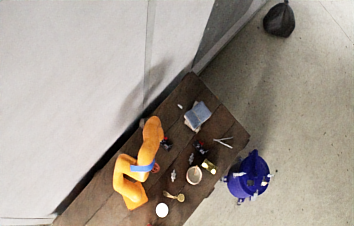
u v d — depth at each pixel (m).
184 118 1.836
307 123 2.740
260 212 2.383
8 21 0.423
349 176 2.643
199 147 1.772
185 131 1.811
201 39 1.818
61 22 0.578
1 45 0.443
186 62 1.926
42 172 1.039
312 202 2.484
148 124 1.341
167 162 1.734
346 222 2.470
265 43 2.950
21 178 0.889
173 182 1.702
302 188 2.513
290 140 2.645
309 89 2.876
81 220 1.540
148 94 1.672
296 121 2.722
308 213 2.443
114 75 1.060
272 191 2.459
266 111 2.695
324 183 2.566
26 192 1.006
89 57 0.805
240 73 2.774
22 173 0.874
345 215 2.493
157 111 1.822
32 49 0.545
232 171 2.257
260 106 2.700
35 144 0.841
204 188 1.720
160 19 1.057
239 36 2.915
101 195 1.608
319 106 2.835
